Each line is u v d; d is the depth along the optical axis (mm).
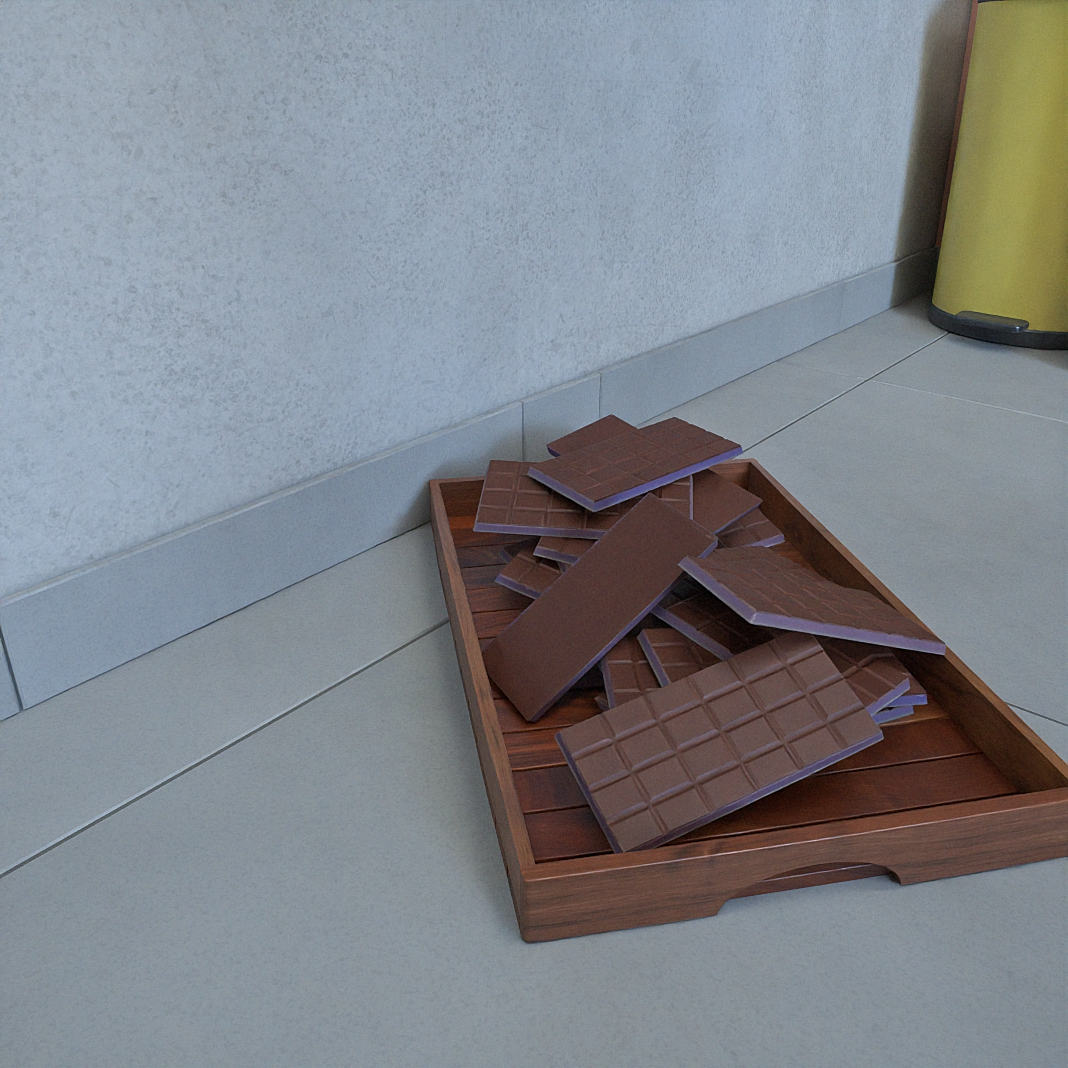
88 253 550
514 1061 386
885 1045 390
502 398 877
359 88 661
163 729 578
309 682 624
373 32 656
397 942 439
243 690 615
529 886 421
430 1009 407
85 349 565
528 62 780
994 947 434
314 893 465
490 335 840
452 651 657
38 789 528
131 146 551
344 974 423
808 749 494
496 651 618
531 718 565
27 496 563
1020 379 1223
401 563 770
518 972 425
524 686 584
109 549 615
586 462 725
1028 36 1220
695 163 1011
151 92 550
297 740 570
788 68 1106
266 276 648
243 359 653
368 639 670
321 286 686
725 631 573
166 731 577
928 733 561
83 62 516
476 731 558
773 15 1049
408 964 428
